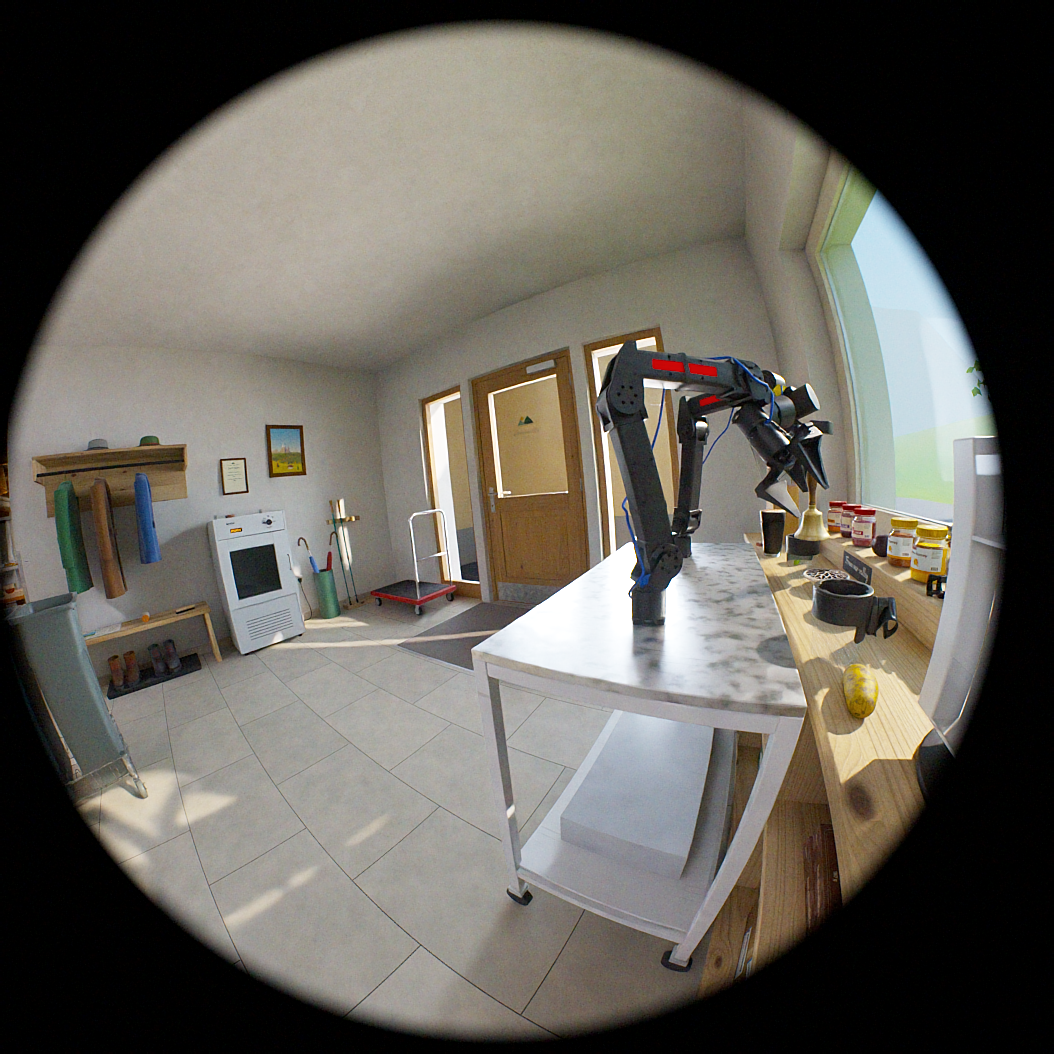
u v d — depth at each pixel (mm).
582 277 2208
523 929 522
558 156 1070
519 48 519
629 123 836
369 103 680
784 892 250
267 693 1706
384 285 2065
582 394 2414
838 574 549
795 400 530
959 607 134
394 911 569
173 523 2076
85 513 1460
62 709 559
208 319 1784
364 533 3728
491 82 665
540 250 1865
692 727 831
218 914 427
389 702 1665
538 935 502
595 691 392
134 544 1797
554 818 704
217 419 2355
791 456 423
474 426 3094
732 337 1728
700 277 1741
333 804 951
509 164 1121
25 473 1040
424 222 1490
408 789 1055
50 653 562
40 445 1122
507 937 502
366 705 1635
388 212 1354
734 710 289
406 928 522
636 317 2064
